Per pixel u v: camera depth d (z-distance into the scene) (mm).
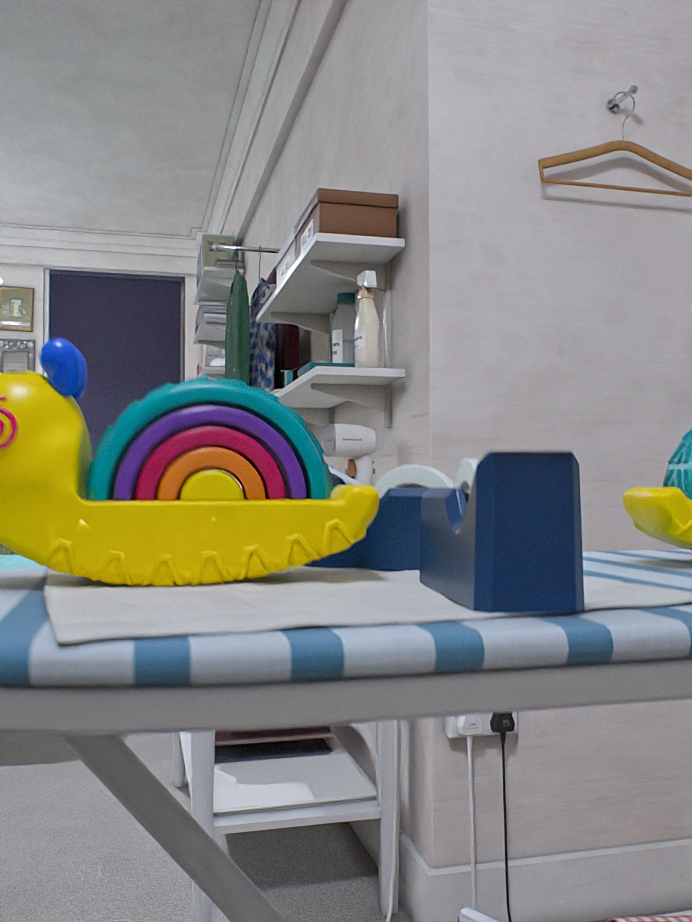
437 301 1749
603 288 1845
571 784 1789
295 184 3224
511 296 1790
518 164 1804
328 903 1849
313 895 1885
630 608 351
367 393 1990
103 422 6011
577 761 1794
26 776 2667
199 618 317
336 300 2393
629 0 1883
